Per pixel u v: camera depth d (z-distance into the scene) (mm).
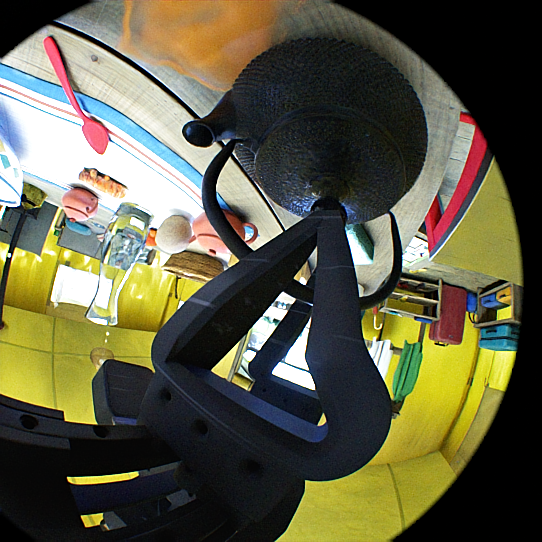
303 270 331
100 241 2692
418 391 961
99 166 192
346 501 576
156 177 208
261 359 84
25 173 199
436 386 789
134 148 151
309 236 50
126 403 86
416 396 956
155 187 236
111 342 2938
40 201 305
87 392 1794
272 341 84
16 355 1328
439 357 882
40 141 119
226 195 218
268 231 284
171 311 4167
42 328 2018
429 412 722
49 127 99
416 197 78
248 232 311
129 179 223
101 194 290
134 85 71
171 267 591
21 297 1884
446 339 744
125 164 185
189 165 171
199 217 249
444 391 667
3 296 1386
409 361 1110
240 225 249
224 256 536
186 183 210
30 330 1800
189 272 560
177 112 100
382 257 198
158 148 149
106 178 215
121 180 229
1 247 1488
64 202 251
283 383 75
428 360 993
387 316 1547
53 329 2187
